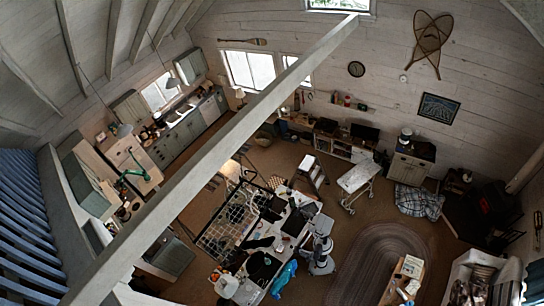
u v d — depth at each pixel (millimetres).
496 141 2606
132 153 4542
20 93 1868
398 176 3970
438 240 3159
